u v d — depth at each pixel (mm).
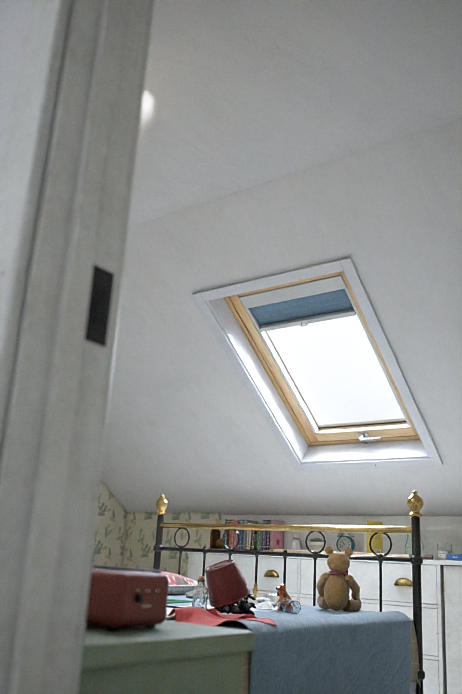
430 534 3737
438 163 2506
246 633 928
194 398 3941
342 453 3811
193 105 2388
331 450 3875
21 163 664
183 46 2112
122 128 753
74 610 612
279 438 3843
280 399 3825
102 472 4890
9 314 608
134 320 3718
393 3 1902
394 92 2262
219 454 4192
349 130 2475
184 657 824
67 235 667
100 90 717
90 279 669
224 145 2609
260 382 3686
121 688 753
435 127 2427
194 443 4222
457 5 1894
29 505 589
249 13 1968
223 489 4418
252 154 2657
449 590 3286
